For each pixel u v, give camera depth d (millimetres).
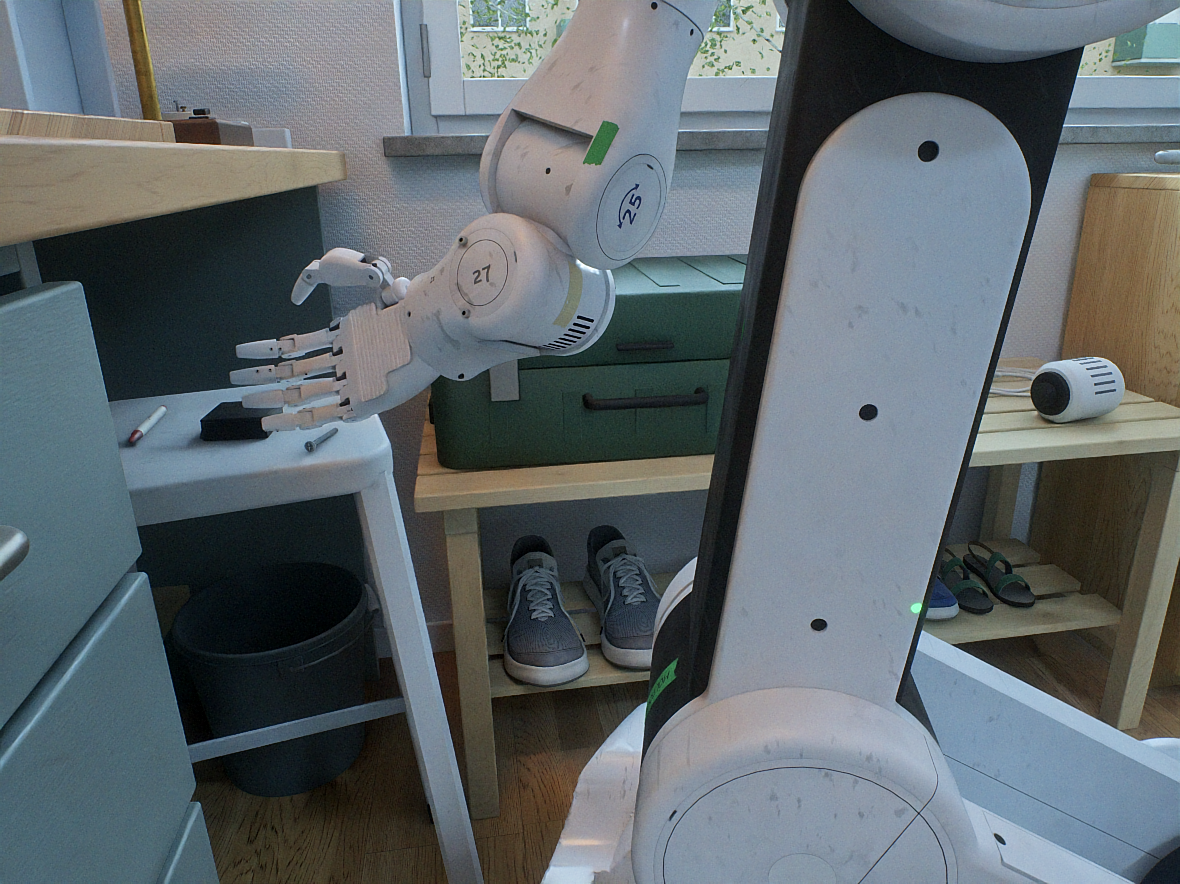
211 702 1112
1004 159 290
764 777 349
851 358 320
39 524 342
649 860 372
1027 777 525
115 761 394
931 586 361
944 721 519
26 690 324
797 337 320
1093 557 1464
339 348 615
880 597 352
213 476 596
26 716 330
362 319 590
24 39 904
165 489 582
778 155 329
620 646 1157
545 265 476
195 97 1167
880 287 310
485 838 1093
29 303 347
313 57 1175
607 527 1383
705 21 479
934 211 299
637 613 1197
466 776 1204
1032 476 1604
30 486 338
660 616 522
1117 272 1362
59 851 338
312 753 1157
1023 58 278
